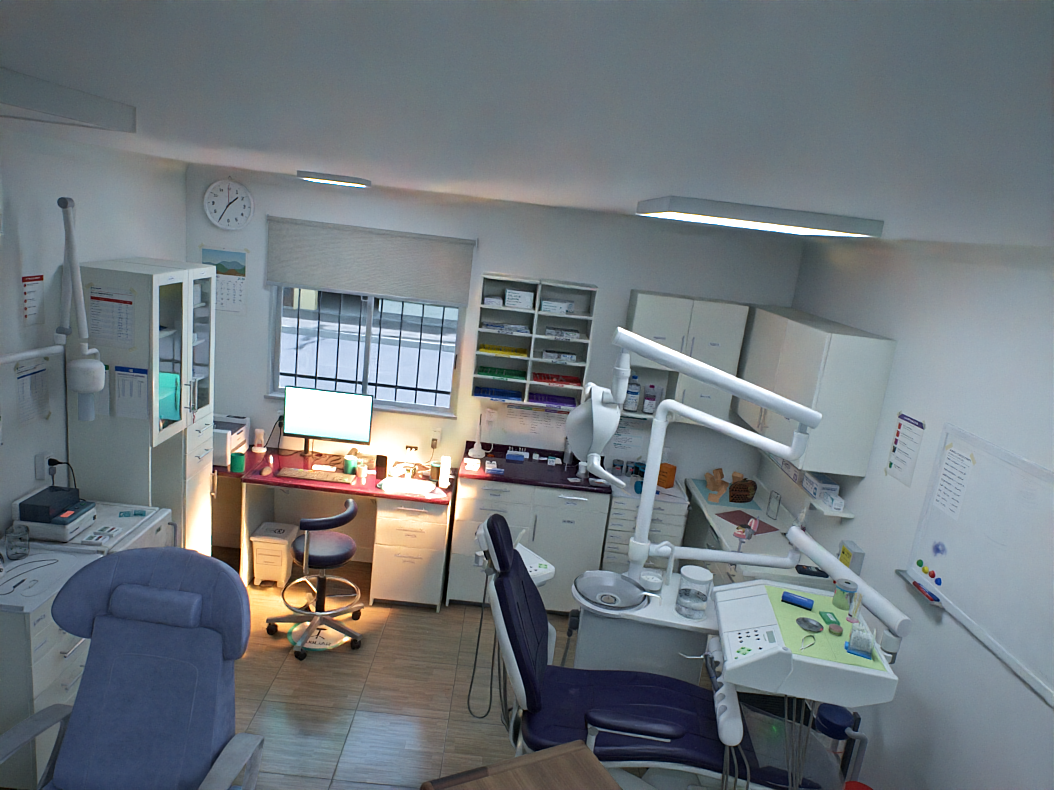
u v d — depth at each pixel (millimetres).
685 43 458
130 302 3330
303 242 4454
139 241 3958
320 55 635
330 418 4489
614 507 4406
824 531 3778
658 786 2978
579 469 4479
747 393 2396
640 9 400
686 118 734
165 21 573
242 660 3787
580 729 2659
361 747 3280
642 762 2556
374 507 4880
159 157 3968
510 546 2725
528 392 4698
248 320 4614
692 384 4388
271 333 4633
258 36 588
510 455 4642
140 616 2277
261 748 2433
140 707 2344
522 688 2526
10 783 2723
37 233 3118
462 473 4299
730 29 417
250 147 2118
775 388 3825
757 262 4513
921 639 2850
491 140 1156
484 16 451
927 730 2749
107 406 3434
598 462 2379
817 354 3353
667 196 2049
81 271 3300
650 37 454
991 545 2498
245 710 3426
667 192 1904
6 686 2627
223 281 4556
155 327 3382
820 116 641
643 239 4484
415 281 4506
